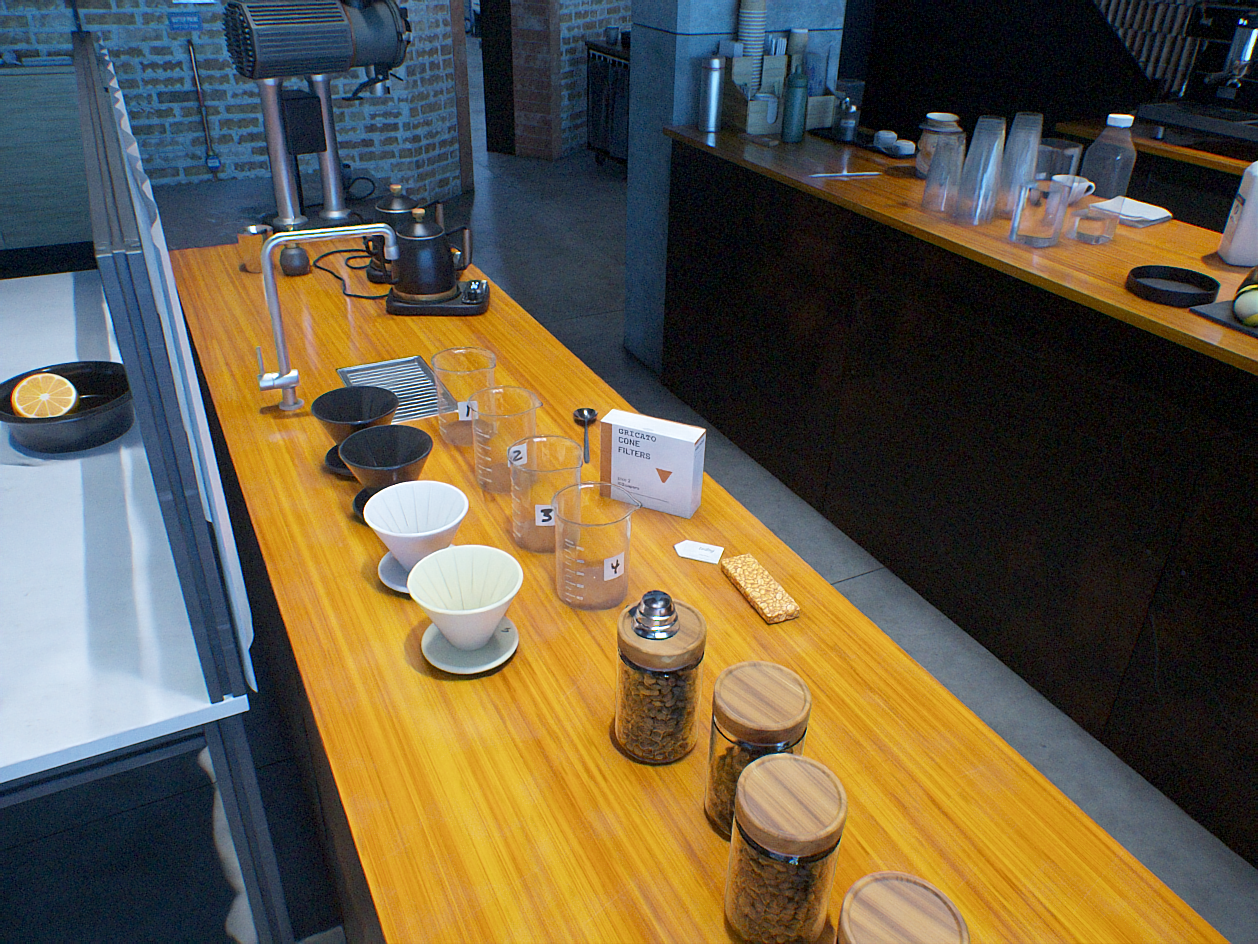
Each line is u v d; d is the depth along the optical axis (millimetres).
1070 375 2063
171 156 5065
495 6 6616
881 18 5633
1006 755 961
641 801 901
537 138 6909
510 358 1757
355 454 1287
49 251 4810
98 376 1805
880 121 5817
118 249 907
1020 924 802
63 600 1330
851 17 5609
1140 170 3583
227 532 1179
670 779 925
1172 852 1952
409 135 5568
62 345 2062
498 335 1848
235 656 1149
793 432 3036
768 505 3038
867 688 1039
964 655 2451
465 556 1078
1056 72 4687
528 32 6585
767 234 2936
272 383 1535
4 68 4340
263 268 1456
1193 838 1983
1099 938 793
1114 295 1946
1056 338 2075
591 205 5958
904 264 2438
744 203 3010
